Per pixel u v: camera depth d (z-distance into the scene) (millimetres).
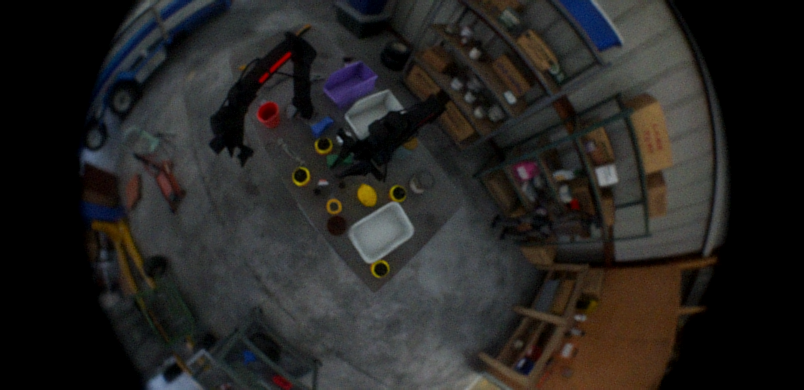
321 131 779
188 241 887
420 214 881
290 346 1067
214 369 262
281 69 764
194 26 879
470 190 2085
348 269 1455
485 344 1742
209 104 1162
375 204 815
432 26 1233
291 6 1753
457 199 976
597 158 1012
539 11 875
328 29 1890
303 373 918
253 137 1351
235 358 541
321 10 1931
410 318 1532
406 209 862
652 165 466
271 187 1353
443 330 1610
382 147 461
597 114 1058
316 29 894
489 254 2011
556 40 966
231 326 879
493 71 1373
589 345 851
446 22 1668
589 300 1246
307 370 949
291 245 1325
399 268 790
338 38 1911
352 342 1288
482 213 2085
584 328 1102
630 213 1066
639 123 479
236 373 344
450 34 1267
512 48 1249
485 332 1778
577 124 1023
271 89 728
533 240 2099
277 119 674
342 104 825
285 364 893
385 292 1517
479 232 2015
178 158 939
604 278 1276
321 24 1870
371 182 829
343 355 1218
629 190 1017
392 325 1457
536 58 880
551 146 1161
